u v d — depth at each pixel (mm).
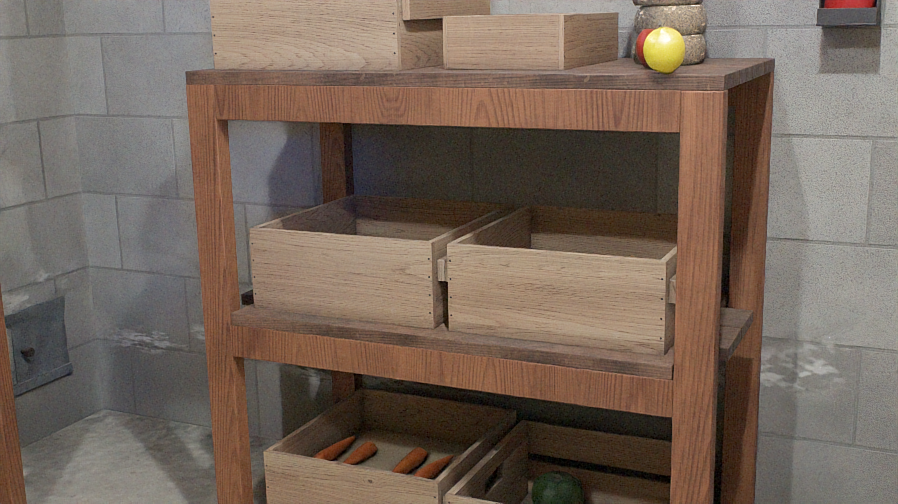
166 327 2782
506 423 2287
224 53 1976
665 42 1563
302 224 2188
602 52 1944
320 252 1981
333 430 2367
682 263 1648
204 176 2000
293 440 2219
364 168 2429
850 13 1842
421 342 1880
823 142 1999
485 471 2112
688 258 1642
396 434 2437
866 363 2052
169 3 2559
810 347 2091
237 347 2055
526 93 1696
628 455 2235
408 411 2439
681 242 1642
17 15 2569
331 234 1964
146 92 2645
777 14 1985
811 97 1991
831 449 2116
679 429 1709
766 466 2180
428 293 1902
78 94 2739
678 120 1604
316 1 1871
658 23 1807
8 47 2551
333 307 1995
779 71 2005
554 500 2157
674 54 1568
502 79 1710
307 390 2632
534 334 1831
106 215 2787
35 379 2692
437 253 1904
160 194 2696
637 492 2245
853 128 1971
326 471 2085
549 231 2198
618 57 2128
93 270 2847
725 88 1576
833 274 2043
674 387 1697
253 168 2558
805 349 2096
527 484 2347
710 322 1649
